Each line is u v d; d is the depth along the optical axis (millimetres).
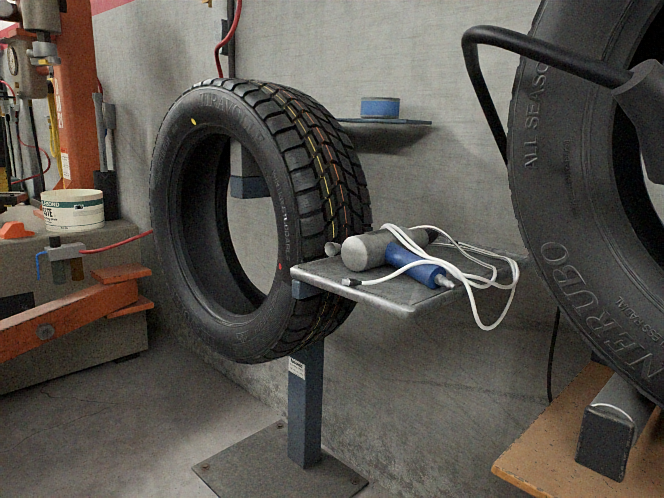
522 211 509
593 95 459
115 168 2277
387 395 1244
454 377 1083
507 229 936
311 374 1284
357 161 903
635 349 449
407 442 1220
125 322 1883
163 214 1160
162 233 1171
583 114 460
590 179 473
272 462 1378
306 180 797
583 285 472
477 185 966
